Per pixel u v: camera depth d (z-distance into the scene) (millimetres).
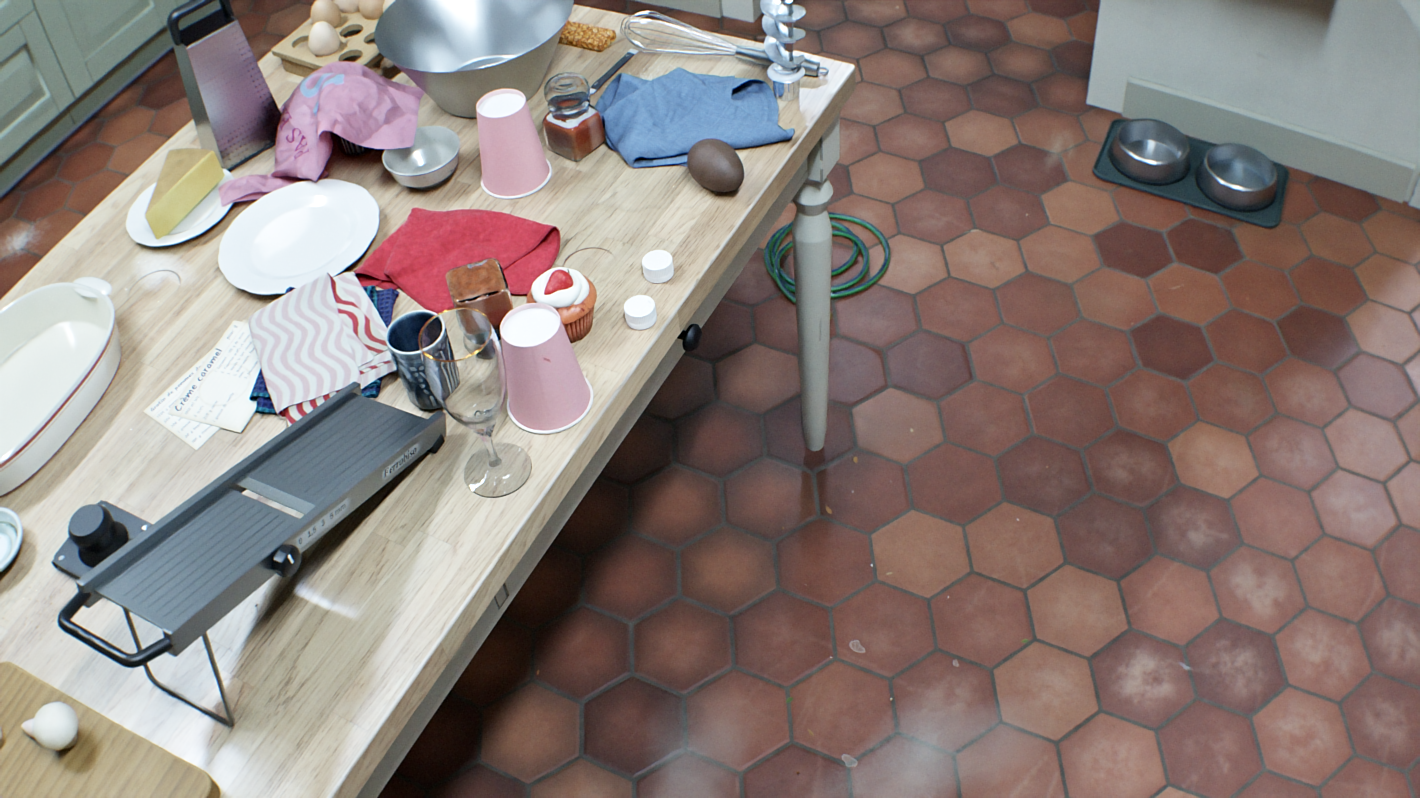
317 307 1391
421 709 1223
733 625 2023
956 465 2191
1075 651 1937
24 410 1361
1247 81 2564
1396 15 2258
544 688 1975
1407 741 1764
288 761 1065
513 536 1206
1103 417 2231
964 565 2058
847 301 2465
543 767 1887
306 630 1153
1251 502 2084
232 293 1465
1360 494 2071
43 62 2898
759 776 1851
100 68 3079
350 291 1407
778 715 1914
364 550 1207
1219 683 1872
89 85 3065
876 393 2310
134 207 1573
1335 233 2499
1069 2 3117
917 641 1976
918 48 3010
